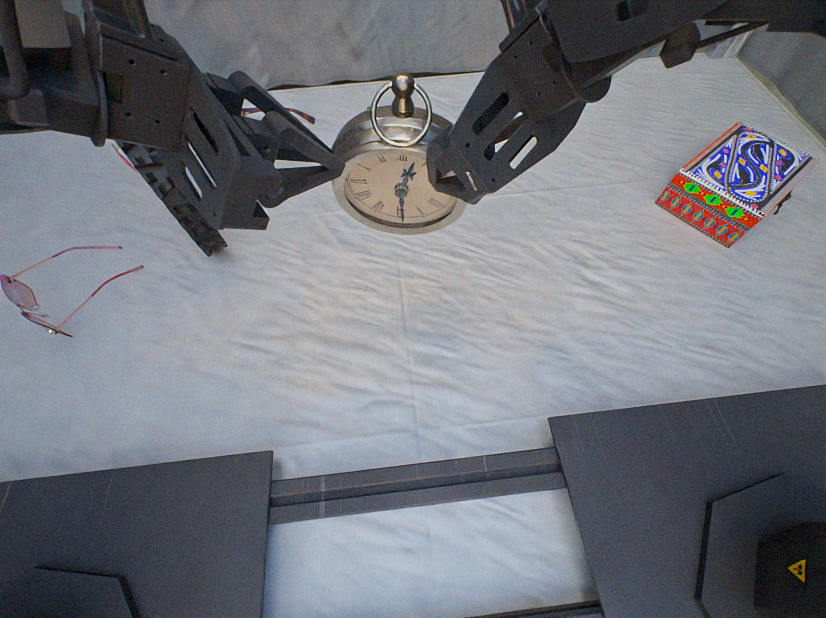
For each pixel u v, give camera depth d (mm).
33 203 640
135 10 152
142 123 182
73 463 431
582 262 551
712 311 506
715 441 381
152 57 166
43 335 514
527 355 482
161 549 348
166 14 670
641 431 388
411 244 576
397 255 566
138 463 429
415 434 437
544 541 382
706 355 476
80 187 656
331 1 676
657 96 743
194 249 582
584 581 365
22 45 139
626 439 385
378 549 383
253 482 374
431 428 440
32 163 691
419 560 377
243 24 687
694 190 545
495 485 372
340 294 534
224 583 334
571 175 640
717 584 317
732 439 382
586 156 663
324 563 378
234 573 337
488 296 527
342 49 746
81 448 439
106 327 518
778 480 355
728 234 544
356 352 490
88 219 618
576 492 362
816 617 264
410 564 376
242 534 352
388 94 769
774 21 127
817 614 264
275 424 447
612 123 705
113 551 348
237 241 587
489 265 553
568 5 168
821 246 554
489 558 377
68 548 350
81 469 428
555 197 616
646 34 151
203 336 507
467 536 386
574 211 600
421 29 735
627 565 333
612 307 513
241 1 661
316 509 366
